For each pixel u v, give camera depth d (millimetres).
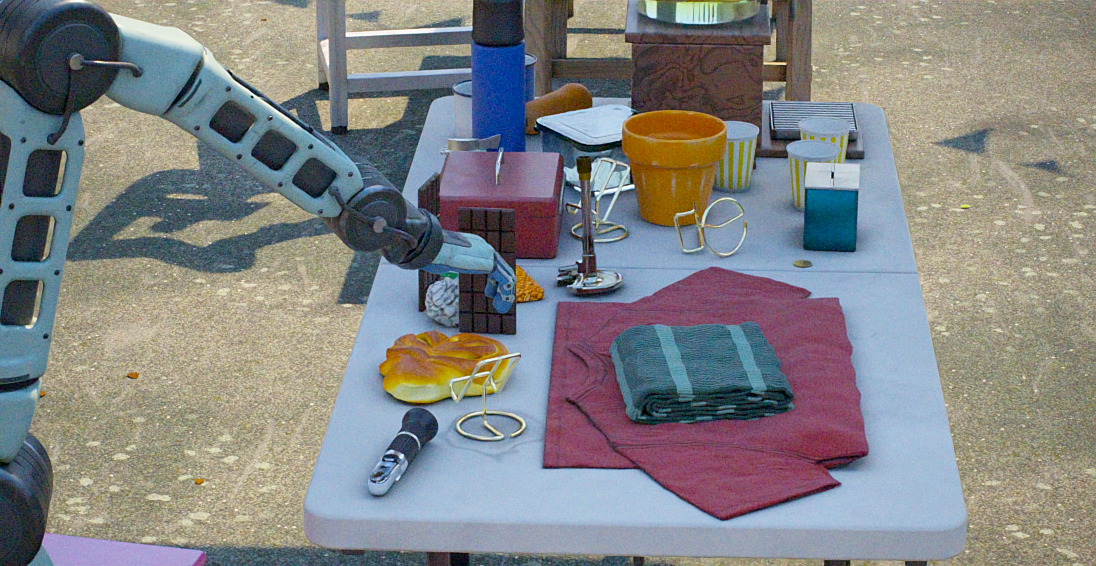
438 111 4166
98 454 4767
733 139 3761
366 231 2772
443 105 4195
